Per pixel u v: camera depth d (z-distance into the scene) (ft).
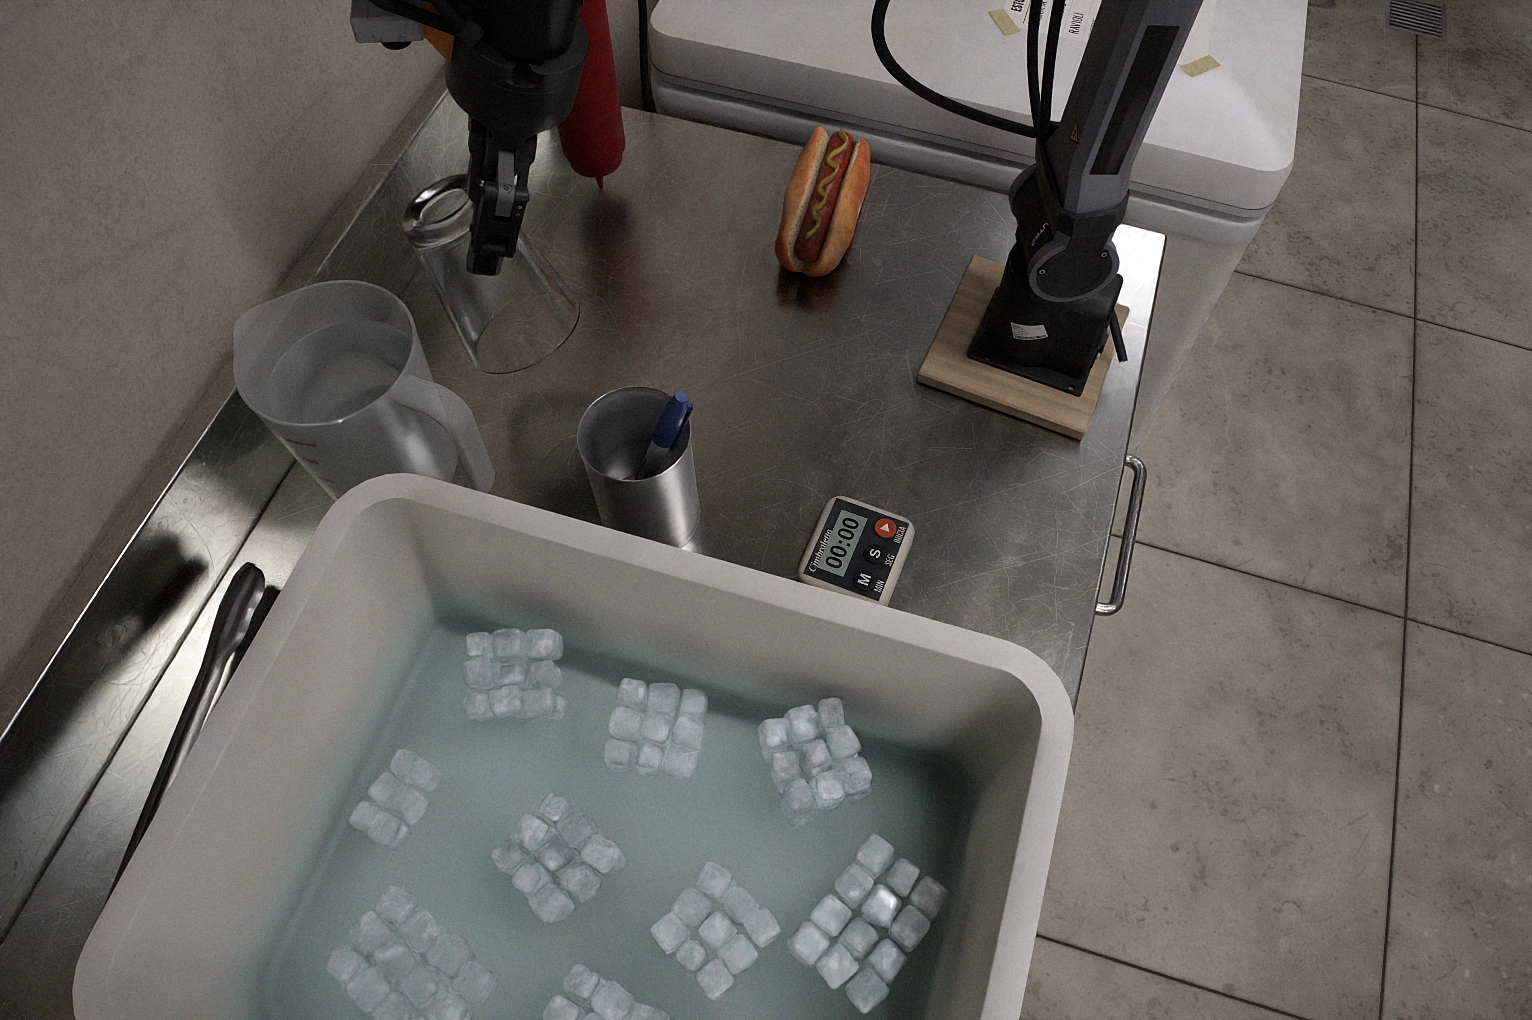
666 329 2.856
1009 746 1.924
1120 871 4.882
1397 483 5.906
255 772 1.820
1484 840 4.932
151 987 1.648
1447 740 5.176
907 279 2.943
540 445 2.676
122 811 2.222
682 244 3.005
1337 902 4.803
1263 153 3.163
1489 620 5.494
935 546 2.538
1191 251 3.476
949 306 2.842
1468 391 6.222
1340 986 4.624
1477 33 7.902
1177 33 1.881
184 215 2.200
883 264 2.970
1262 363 6.314
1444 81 7.611
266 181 2.416
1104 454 2.665
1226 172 3.176
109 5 1.861
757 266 2.965
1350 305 6.540
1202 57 3.378
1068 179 2.198
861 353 2.817
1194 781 5.086
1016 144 3.348
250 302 2.485
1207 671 5.361
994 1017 1.533
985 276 2.890
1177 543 5.720
